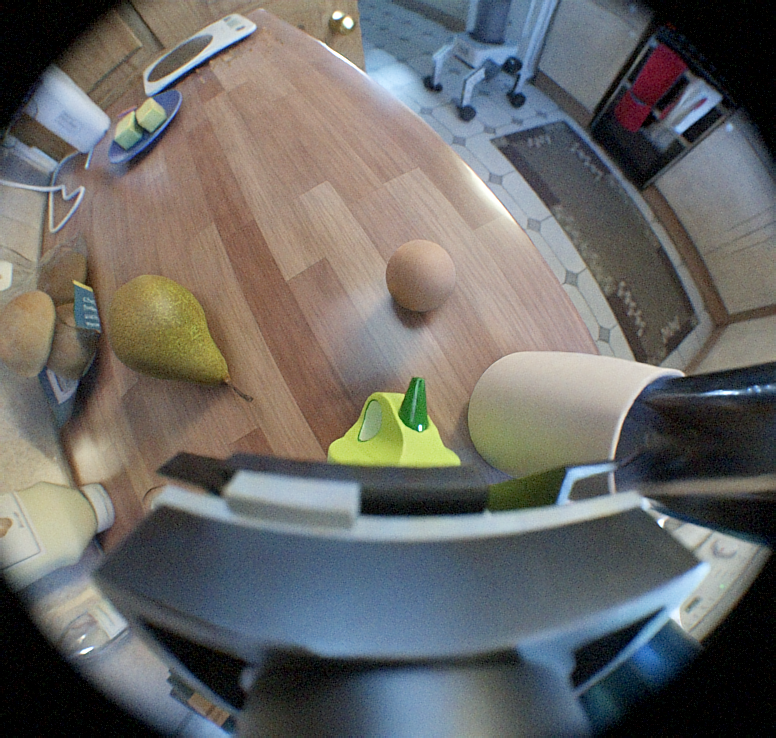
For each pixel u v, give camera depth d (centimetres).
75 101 18.1
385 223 19.9
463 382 18.3
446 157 20.1
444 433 18.1
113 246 22.6
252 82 23.5
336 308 19.5
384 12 138.9
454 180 19.8
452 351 18.6
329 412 18.9
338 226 20.1
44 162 25.8
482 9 64.3
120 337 12.7
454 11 110.0
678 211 87.6
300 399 19.1
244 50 25.0
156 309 13.7
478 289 18.8
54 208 26.1
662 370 6.3
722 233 69.1
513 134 115.5
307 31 39.3
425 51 128.4
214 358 17.3
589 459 7.2
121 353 13.1
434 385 18.5
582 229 107.8
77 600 12.7
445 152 20.1
